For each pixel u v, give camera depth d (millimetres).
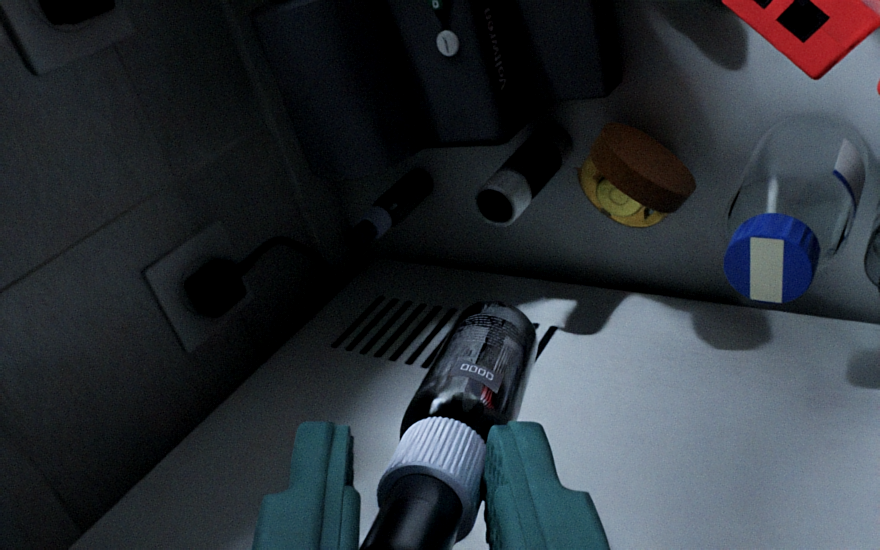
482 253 669
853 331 488
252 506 487
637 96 501
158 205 572
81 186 518
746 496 403
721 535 387
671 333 530
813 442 422
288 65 484
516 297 616
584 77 476
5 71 467
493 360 190
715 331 521
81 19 469
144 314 574
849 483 394
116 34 517
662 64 478
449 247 688
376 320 637
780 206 491
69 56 491
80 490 548
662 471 431
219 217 623
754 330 512
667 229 549
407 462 153
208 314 593
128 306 561
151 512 506
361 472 489
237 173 633
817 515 383
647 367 507
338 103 488
